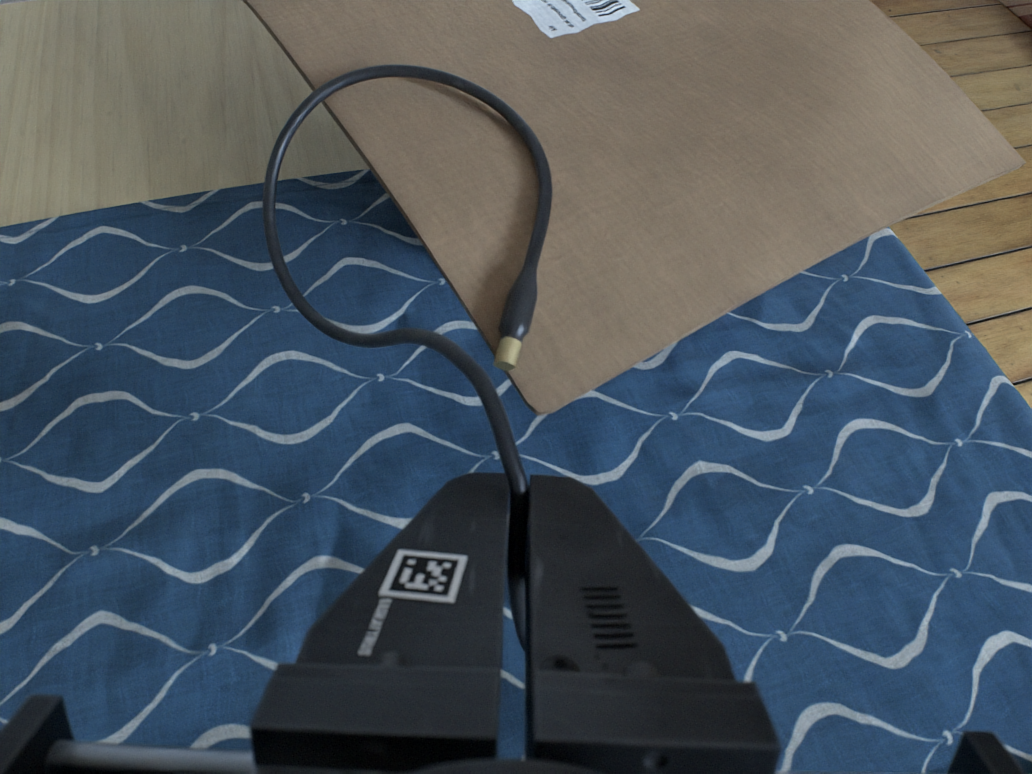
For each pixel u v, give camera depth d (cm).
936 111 29.6
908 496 31.3
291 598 27.5
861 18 31.9
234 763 10.3
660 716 10.1
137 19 48.3
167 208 38.5
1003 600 28.9
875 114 28.4
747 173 25.6
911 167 27.2
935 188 27.0
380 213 39.1
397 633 12.3
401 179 24.5
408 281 36.5
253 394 32.4
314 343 34.1
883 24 31.9
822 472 31.7
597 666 11.8
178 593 27.3
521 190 24.5
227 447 30.9
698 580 28.7
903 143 27.8
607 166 25.4
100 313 34.4
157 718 24.9
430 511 15.9
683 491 30.9
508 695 26.0
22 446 30.4
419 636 12.3
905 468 32.1
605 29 31.7
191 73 45.3
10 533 28.2
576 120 27.1
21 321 33.9
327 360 33.6
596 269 23.2
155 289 35.4
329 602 27.5
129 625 26.6
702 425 32.8
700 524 30.1
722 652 12.3
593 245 23.6
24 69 44.7
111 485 29.6
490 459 31.2
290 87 44.9
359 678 10.5
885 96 29.2
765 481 31.3
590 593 13.5
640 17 32.3
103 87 44.1
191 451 30.7
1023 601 28.9
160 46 46.7
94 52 46.0
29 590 27.1
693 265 23.5
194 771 10.2
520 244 23.4
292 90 44.8
